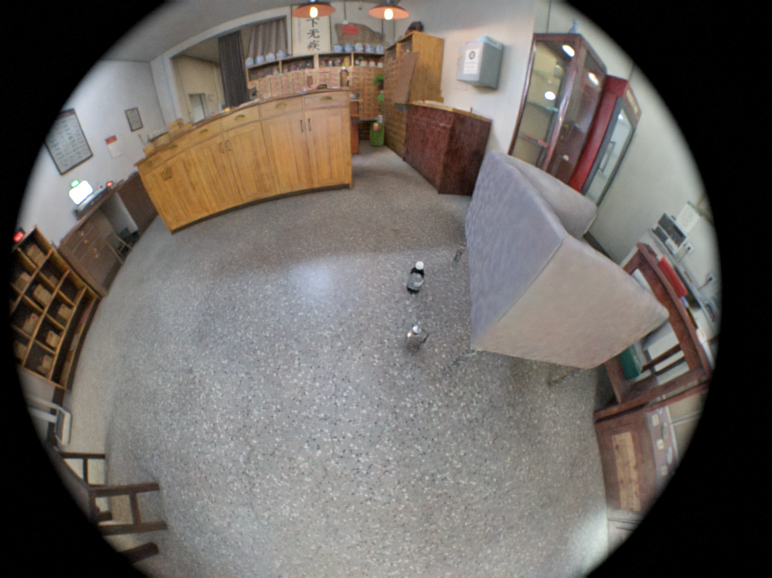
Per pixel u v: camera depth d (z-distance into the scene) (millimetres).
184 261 1229
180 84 1256
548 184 521
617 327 252
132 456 344
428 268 1150
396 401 735
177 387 679
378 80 2074
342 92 993
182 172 1065
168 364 741
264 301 1008
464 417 676
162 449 455
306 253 1217
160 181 1004
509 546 232
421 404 724
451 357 839
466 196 1780
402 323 943
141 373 667
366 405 727
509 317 394
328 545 346
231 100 2191
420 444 626
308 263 1166
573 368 726
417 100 1642
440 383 772
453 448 603
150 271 1188
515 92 701
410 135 1868
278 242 1290
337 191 1722
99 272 881
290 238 1311
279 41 1382
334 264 1160
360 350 865
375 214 1474
